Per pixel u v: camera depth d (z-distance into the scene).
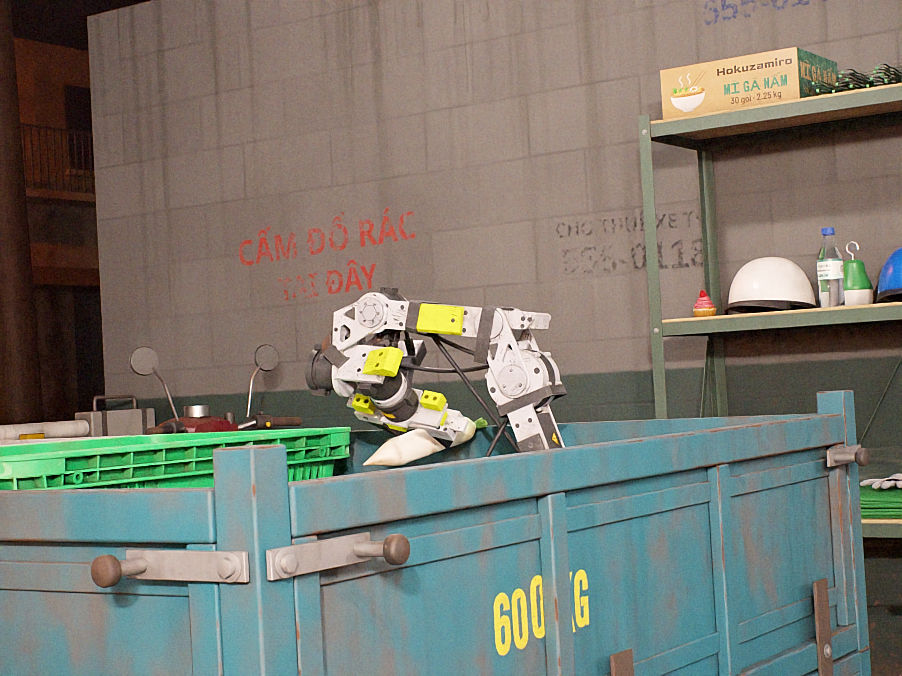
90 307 24.260
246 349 5.728
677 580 1.727
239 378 5.748
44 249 23.373
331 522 1.209
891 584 4.404
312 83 5.550
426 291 5.281
